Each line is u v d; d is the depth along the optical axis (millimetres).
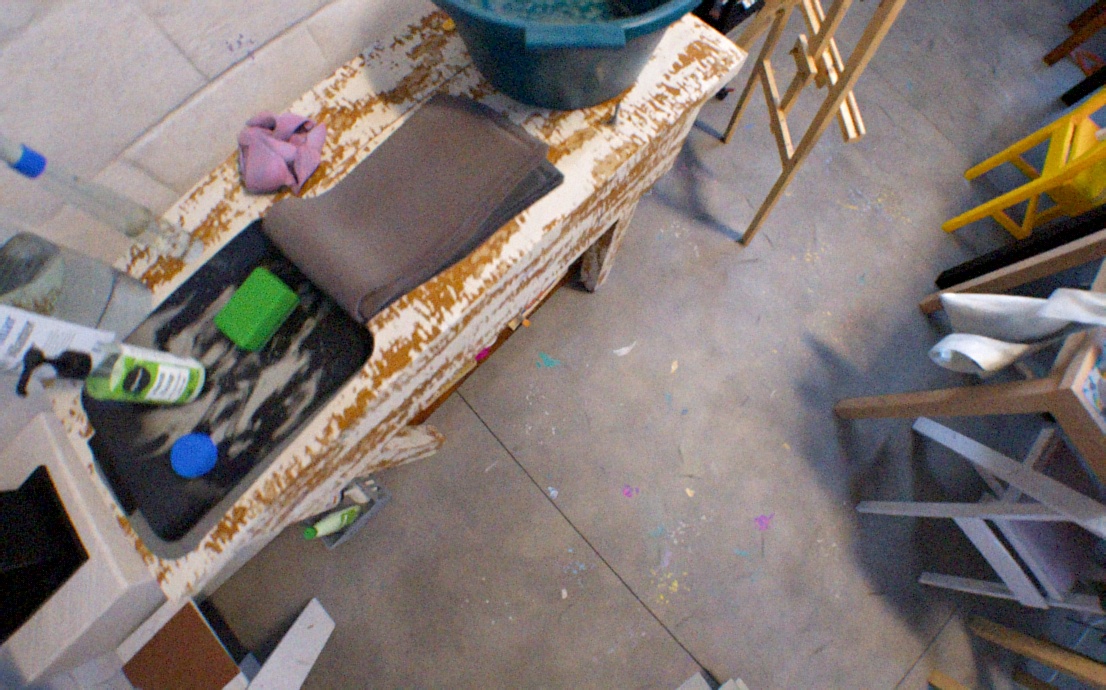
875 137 1525
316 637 1011
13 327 301
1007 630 1025
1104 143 874
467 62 559
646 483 1224
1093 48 1773
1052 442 848
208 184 508
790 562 1185
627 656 1118
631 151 534
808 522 1211
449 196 462
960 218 1370
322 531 976
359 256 415
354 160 520
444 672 1093
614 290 1348
